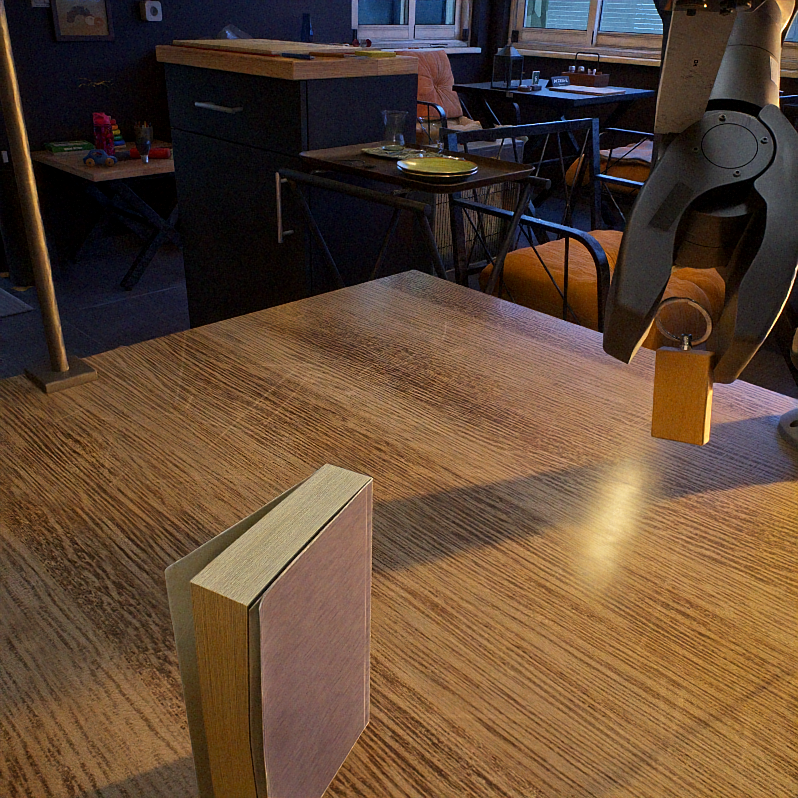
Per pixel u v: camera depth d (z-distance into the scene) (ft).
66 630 1.820
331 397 2.917
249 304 7.269
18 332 9.543
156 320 10.018
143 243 12.924
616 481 2.457
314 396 2.921
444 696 1.679
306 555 1.178
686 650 1.819
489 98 13.216
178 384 2.978
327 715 1.402
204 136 6.966
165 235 11.060
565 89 12.921
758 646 1.837
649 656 1.799
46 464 2.452
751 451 2.648
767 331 1.226
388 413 2.817
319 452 2.563
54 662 1.733
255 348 3.301
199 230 7.506
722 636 1.863
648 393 3.023
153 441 2.596
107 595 1.929
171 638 1.807
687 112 1.333
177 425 2.696
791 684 1.736
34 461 2.465
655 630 1.874
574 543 2.168
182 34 12.211
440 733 1.594
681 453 2.623
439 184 5.328
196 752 1.294
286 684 1.219
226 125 6.679
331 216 6.500
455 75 16.612
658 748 1.576
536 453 2.596
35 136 11.223
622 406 2.919
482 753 1.554
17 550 2.074
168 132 12.595
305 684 1.286
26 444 2.556
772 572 2.080
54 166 10.712
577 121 8.256
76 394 2.881
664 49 1.515
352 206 6.623
